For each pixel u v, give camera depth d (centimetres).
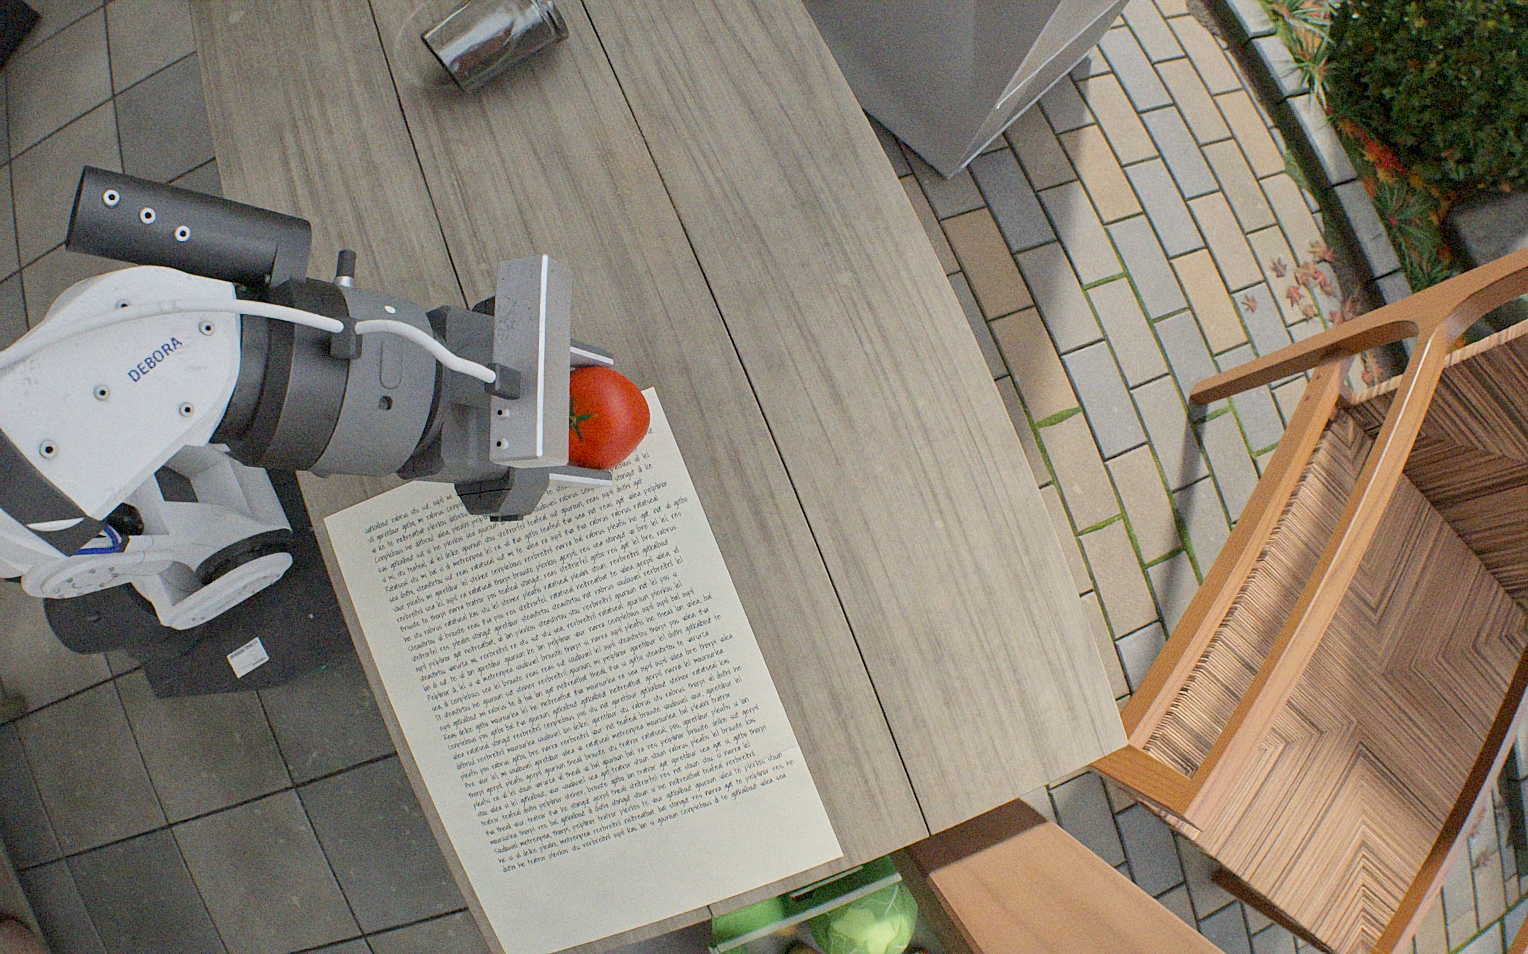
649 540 49.1
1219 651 83.5
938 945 115.8
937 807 48.2
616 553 49.0
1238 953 119.1
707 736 48.4
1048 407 124.7
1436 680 84.6
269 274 28.5
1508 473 75.8
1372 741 83.2
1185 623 85.5
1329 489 86.7
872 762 48.4
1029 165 127.2
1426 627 85.4
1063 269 126.1
